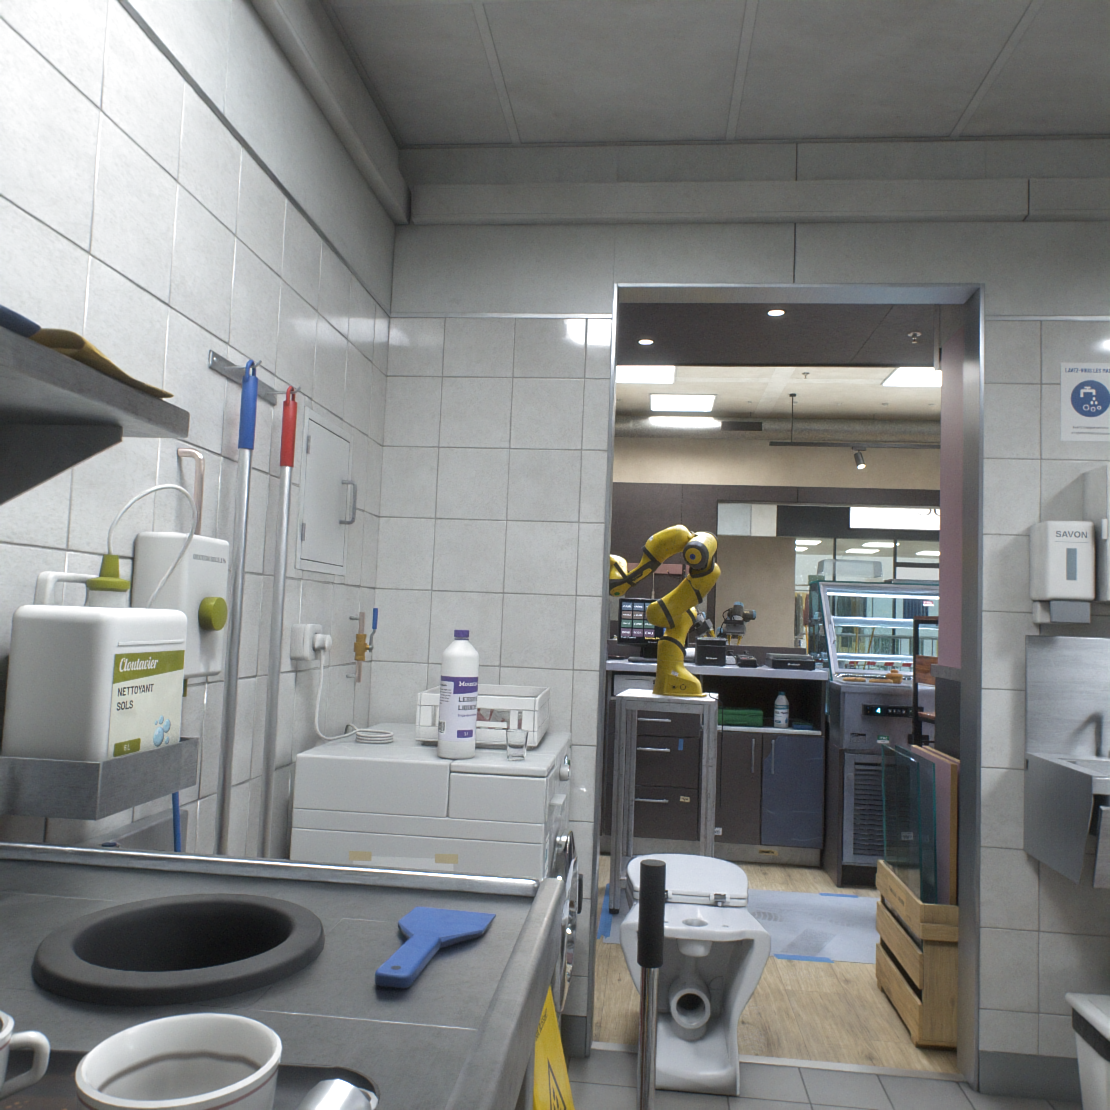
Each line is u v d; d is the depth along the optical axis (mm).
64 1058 507
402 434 2560
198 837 1578
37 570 1143
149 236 1367
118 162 1284
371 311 2424
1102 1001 2133
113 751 1067
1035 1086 2264
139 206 1339
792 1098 2212
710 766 3506
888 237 2461
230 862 917
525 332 2545
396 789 1855
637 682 4449
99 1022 585
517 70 2226
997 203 2392
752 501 9239
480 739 2055
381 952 724
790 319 4231
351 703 2366
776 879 4129
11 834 1112
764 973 3003
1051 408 2385
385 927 782
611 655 4823
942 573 2965
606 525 2479
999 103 2284
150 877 897
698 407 8865
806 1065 2377
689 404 8758
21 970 661
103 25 1241
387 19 2054
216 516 1605
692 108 2360
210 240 1551
